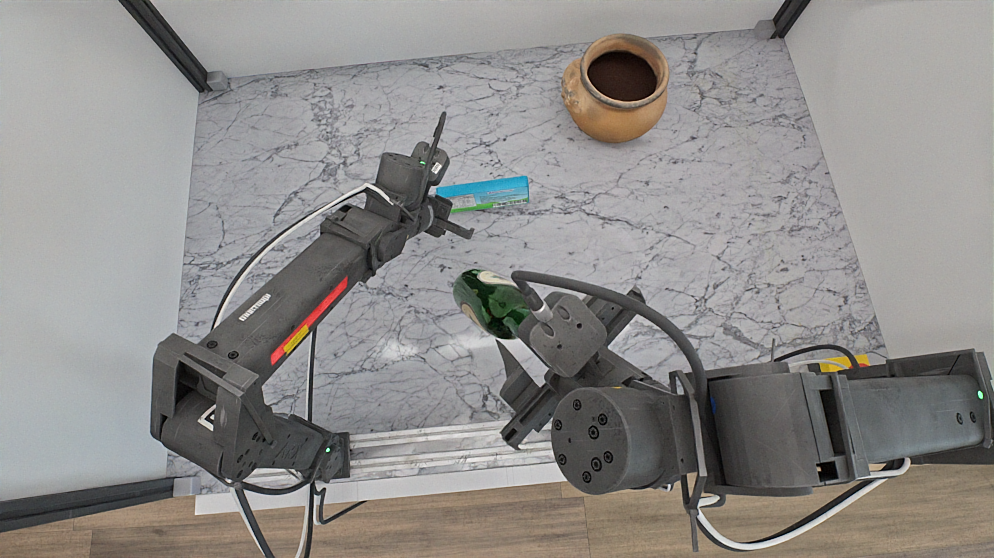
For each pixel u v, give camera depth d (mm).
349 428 816
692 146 951
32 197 602
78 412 641
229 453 401
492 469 796
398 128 978
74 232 664
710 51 1014
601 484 285
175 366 387
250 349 410
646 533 1445
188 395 428
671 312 859
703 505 303
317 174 953
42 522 540
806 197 915
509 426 415
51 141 638
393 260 899
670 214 912
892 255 800
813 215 904
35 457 572
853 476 268
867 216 846
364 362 847
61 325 628
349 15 903
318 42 957
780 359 691
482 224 915
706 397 321
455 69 1015
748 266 879
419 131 975
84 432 647
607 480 282
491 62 1018
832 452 273
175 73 936
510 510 1472
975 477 1462
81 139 690
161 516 1488
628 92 948
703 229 902
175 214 898
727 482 293
